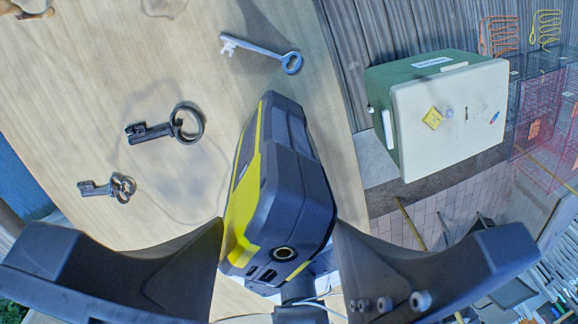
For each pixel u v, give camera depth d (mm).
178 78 244
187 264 84
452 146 892
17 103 213
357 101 1186
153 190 318
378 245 90
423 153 894
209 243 114
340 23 980
